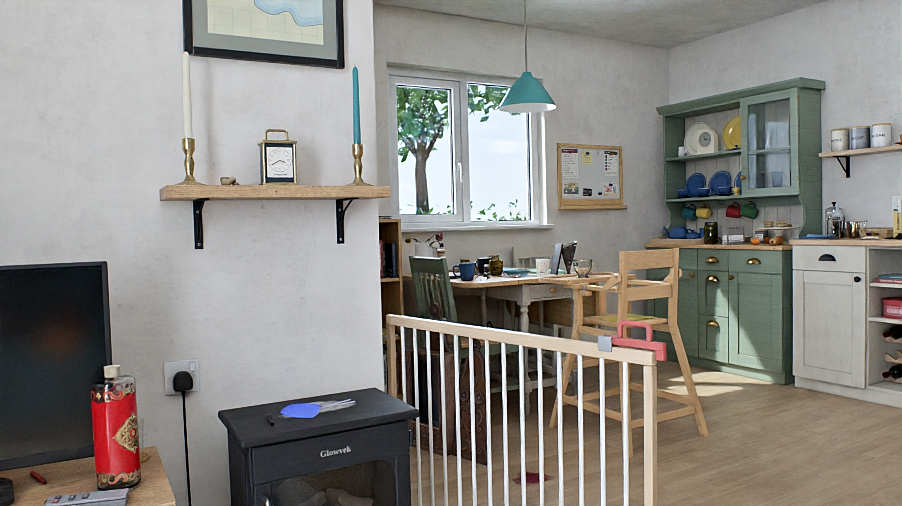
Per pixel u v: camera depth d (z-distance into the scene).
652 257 3.060
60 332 1.375
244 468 1.519
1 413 1.323
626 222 5.054
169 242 1.701
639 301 5.140
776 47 4.423
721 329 4.381
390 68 4.153
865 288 3.555
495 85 4.572
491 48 4.420
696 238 4.615
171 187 1.552
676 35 4.859
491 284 3.350
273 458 1.495
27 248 1.543
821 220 4.177
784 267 3.990
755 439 3.051
